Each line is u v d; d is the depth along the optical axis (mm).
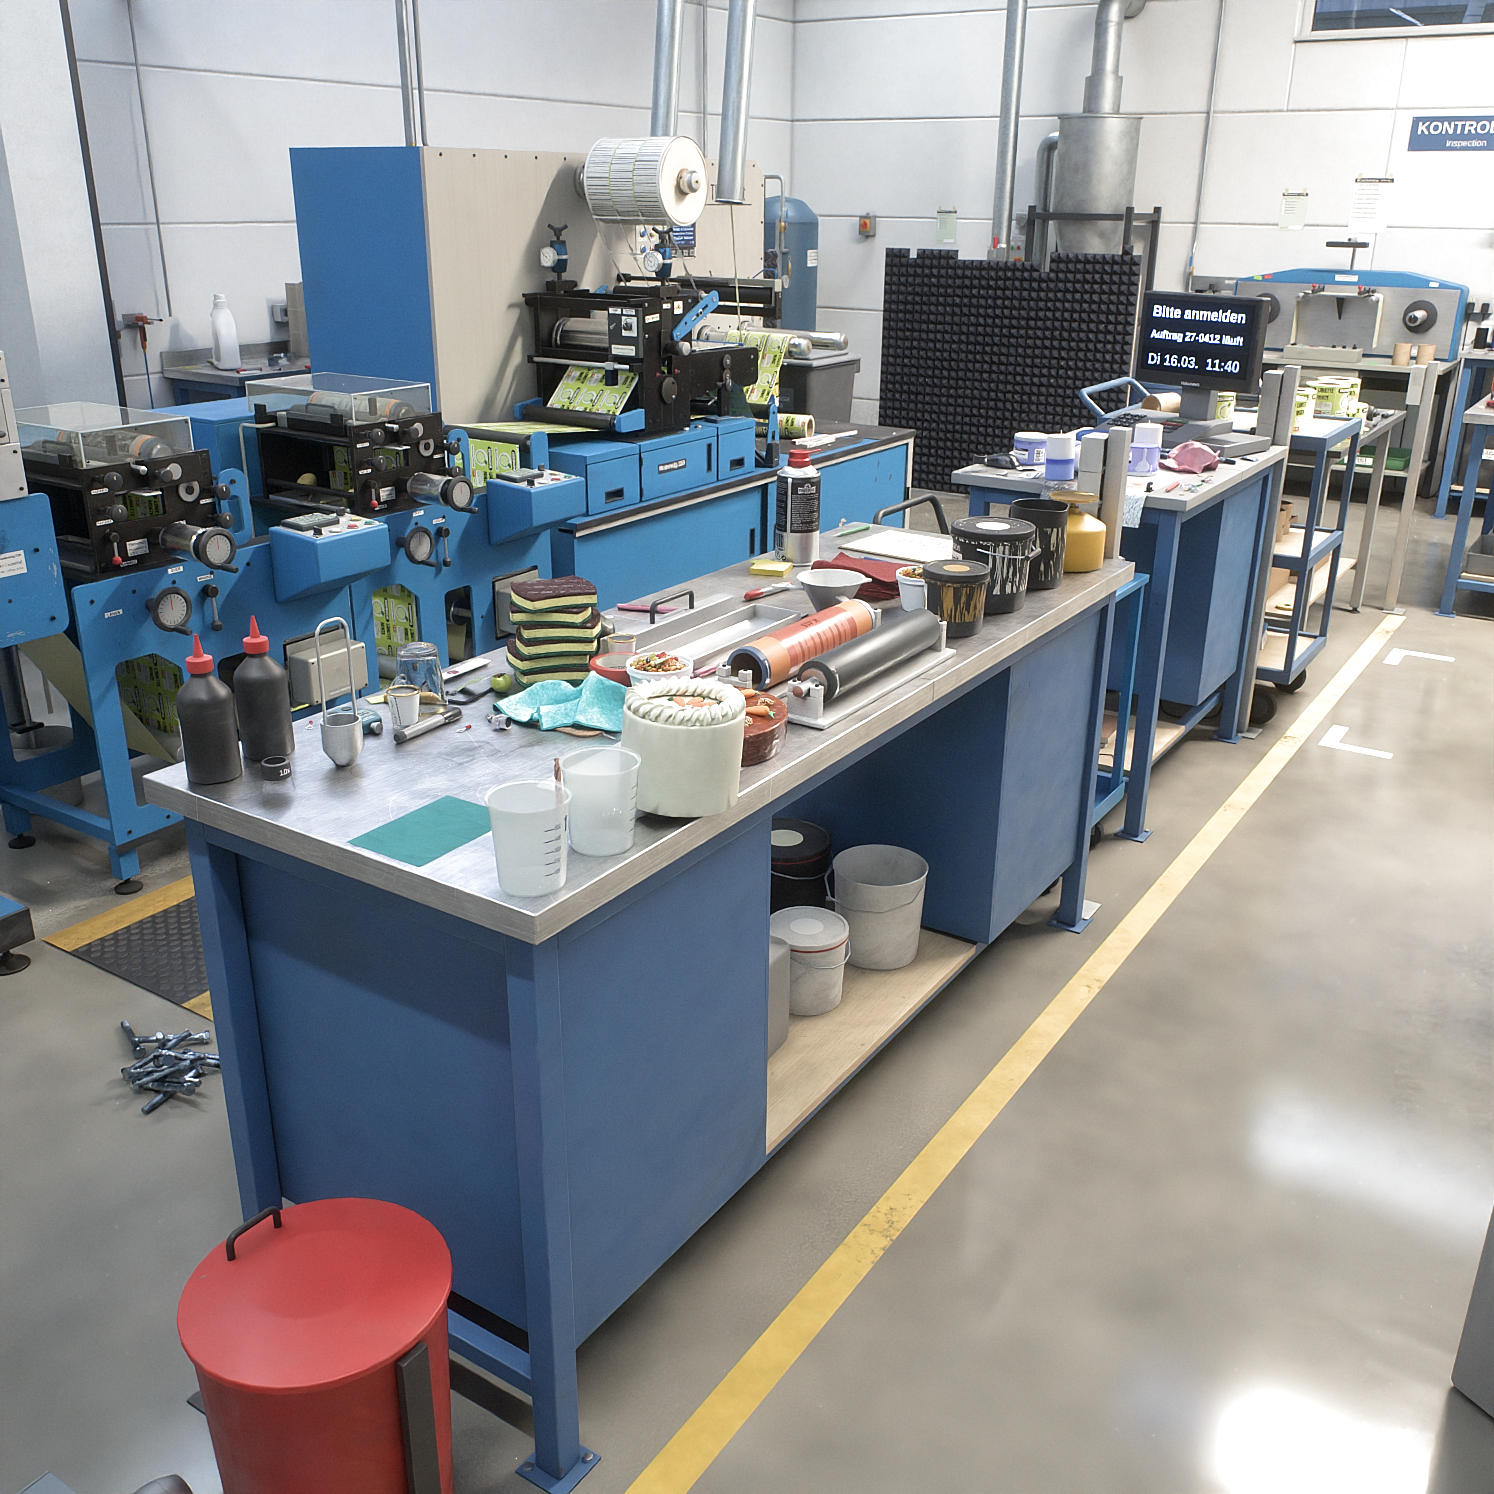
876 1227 2437
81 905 3499
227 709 1911
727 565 5483
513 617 2289
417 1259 1731
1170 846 3879
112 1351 2162
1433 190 8004
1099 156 8386
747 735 1989
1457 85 7794
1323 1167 2601
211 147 6311
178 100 6134
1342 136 8173
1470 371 7603
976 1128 2698
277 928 2006
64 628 3254
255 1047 2107
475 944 1773
